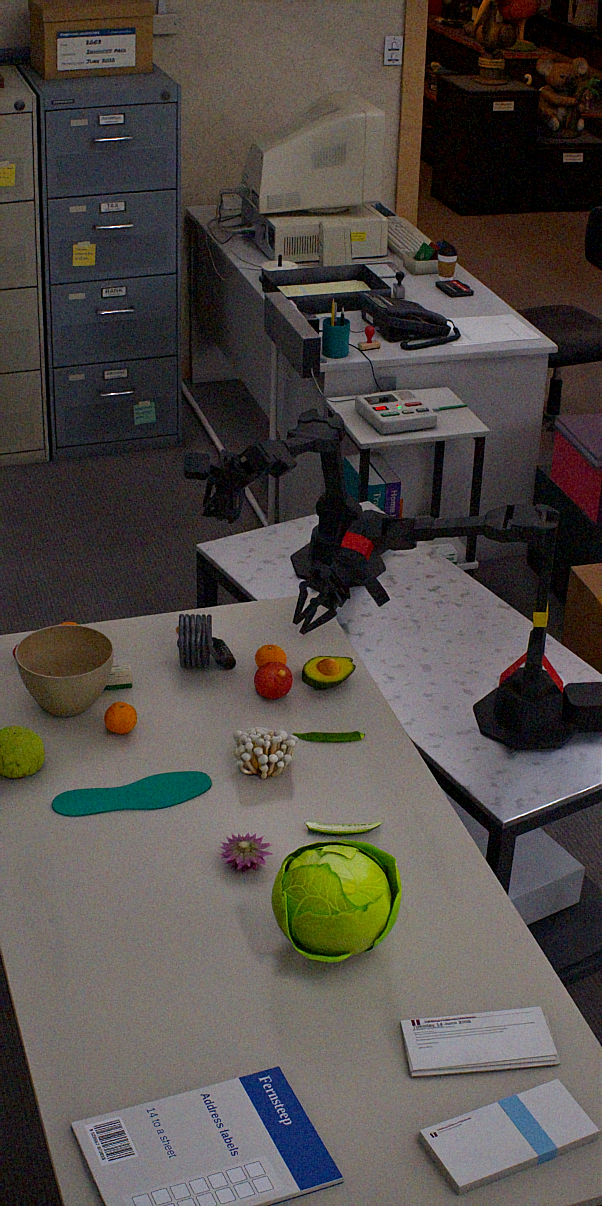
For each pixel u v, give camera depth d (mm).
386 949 2356
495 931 2396
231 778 2718
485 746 2986
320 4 5558
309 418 3261
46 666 2916
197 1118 2034
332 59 5684
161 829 2590
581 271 7519
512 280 7346
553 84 8168
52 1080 2096
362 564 2920
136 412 5487
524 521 2829
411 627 3354
